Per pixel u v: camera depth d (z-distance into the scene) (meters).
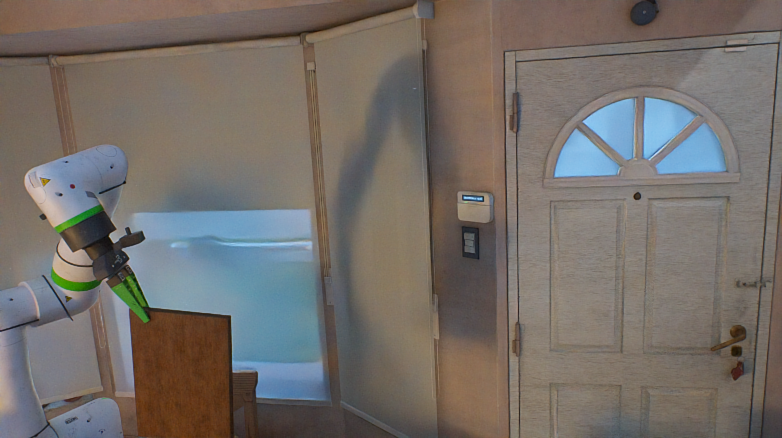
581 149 1.838
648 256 1.853
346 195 2.442
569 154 1.848
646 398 1.947
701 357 1.879
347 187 2.427
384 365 2.447
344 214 2.476
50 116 2.718
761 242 1.774
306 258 2.656
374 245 2.358
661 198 1.806
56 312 1.368
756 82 1.688
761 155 1.725
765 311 1.809
